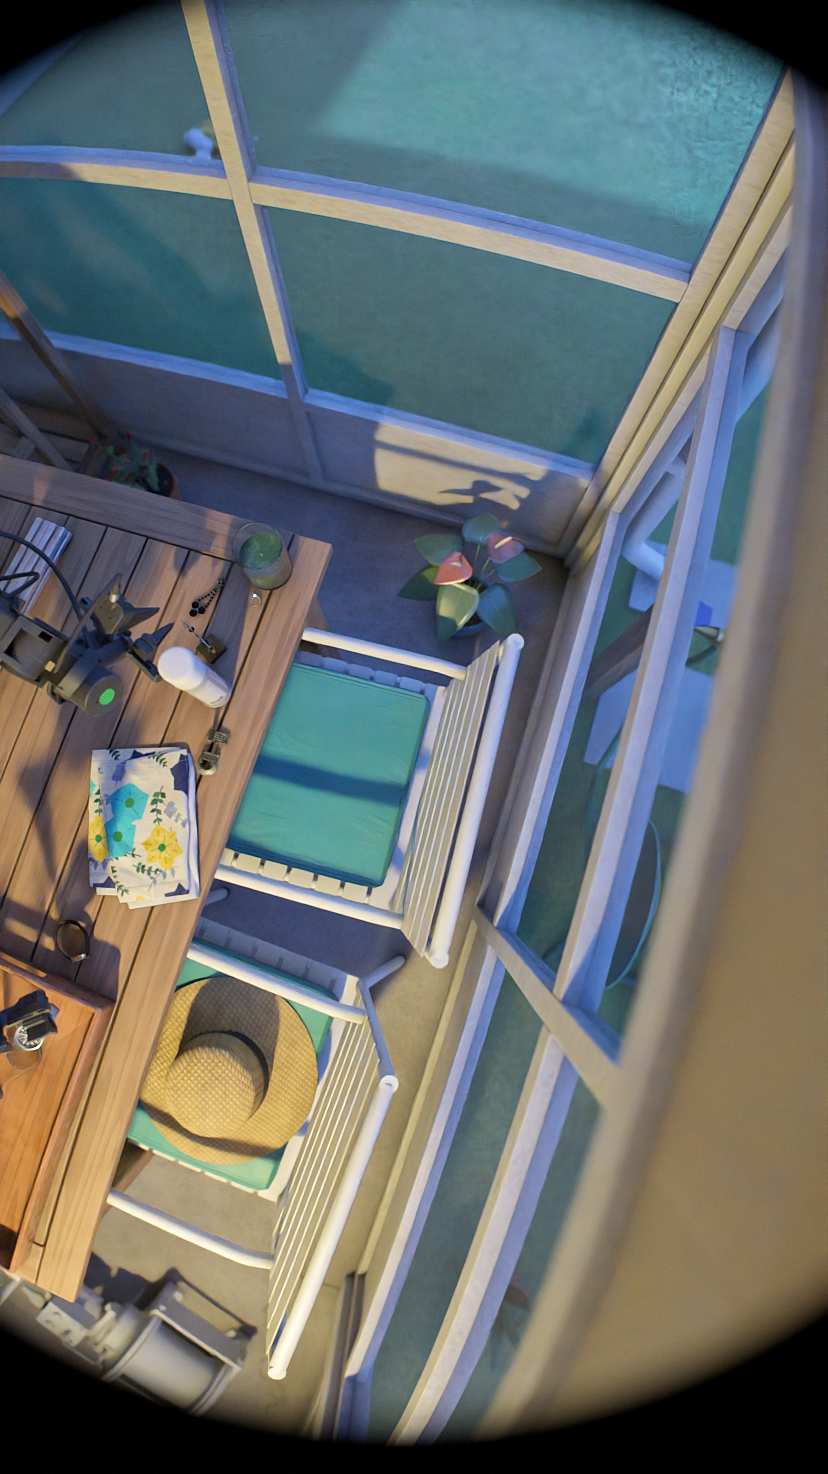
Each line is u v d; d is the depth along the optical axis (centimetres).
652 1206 25.5
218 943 126.5
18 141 94.7
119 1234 150.3
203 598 105.8
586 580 160.9
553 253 91.4
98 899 96.7
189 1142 112.8
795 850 24.9
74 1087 86.4
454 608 147.4
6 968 89.4
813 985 21.0
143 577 107.0
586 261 90.9
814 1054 19.6
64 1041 91.7
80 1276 85.1
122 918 96.1
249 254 109.0
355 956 164.6
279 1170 118.3
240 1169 113.0
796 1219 17.2
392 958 164.3
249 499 190.5
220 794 99.7
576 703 125.8
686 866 31.2
